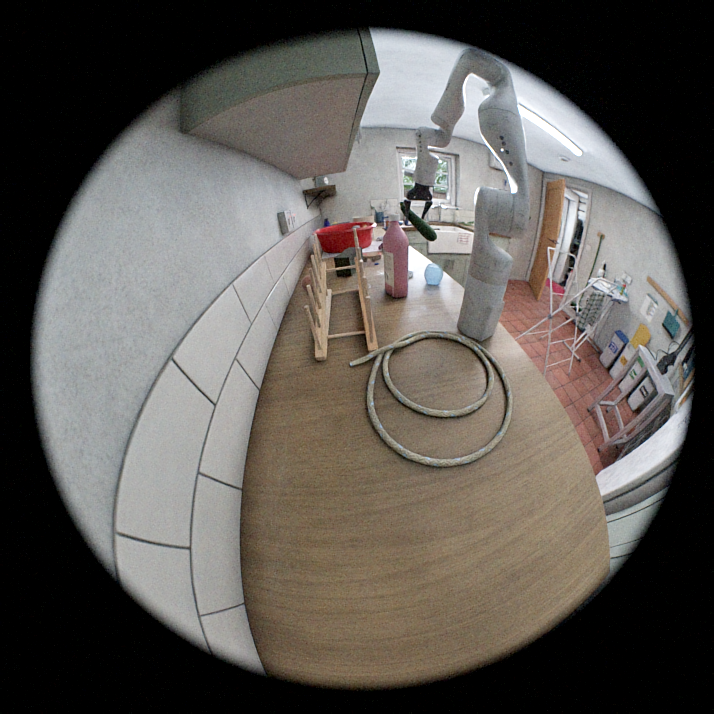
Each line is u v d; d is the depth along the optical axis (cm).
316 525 19.4
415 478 23.1
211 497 15.7
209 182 17.9
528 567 9.0
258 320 39.4
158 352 14.0
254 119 12.5
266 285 44.7
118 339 8.4
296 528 19.0
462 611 7.4
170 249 14.4
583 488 13.2
